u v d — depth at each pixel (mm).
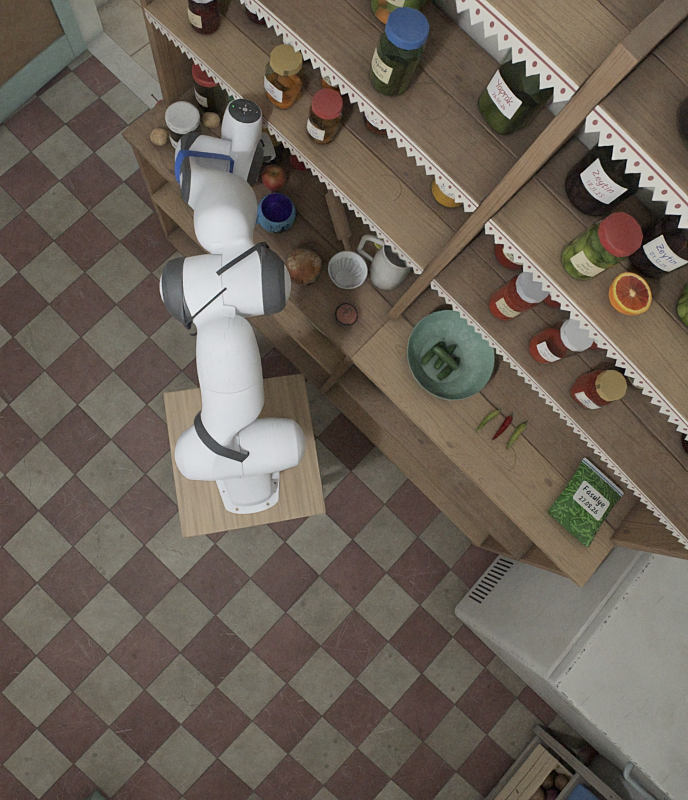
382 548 2195
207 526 1332
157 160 1456
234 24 1151
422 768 2098
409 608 2178
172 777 1970
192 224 1794
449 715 2141
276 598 2113
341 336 1459
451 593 2208
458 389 1455
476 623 1935
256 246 851
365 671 2121
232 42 1142
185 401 1365
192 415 1363
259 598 2105
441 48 877
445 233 1147
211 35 1138
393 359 1470
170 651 2033
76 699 1962
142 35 2355
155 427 2137
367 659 2128
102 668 1991
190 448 974
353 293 1480
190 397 1368
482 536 2135
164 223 2019
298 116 1138
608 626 1412
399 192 1146
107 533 2059
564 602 1620
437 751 2115
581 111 592
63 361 2121
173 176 1456
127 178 2257
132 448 2115
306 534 2162
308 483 1379
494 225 850
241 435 994
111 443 2106
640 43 505
